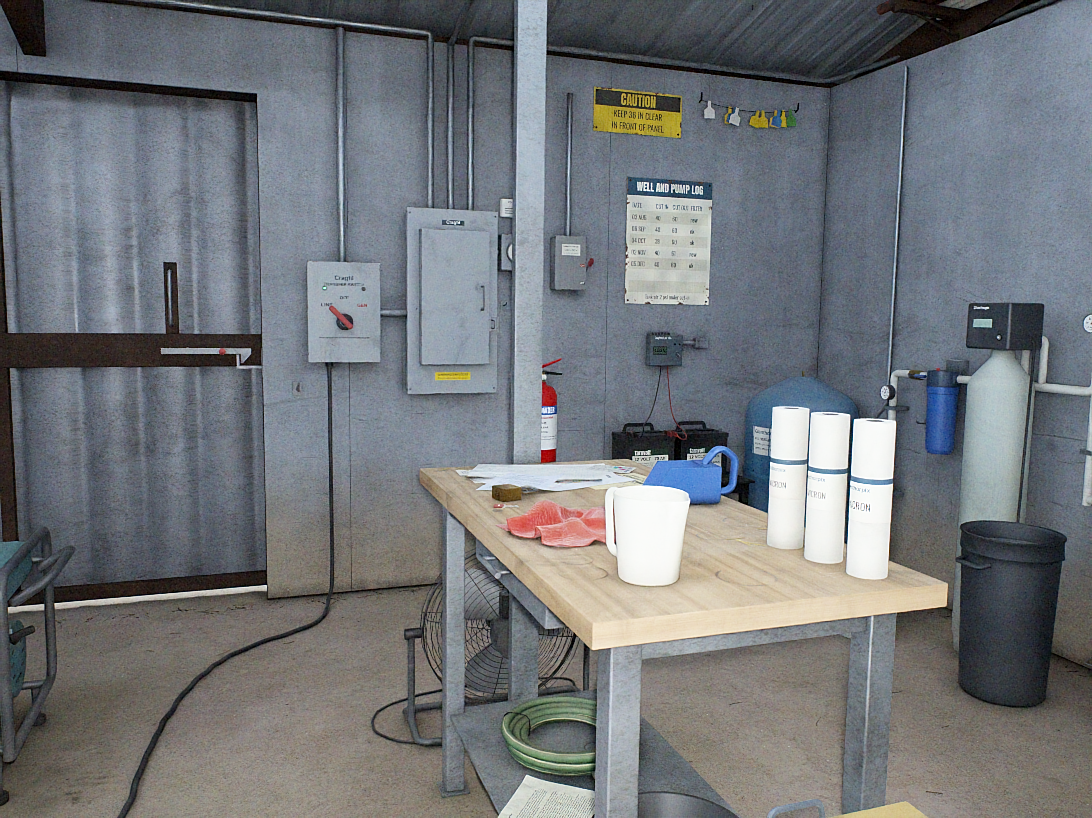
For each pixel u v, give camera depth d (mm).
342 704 2826
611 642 1177
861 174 4270
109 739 2576
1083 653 3193
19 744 2261
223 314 3794
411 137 3807
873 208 4195
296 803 2256
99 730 2630
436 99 3825
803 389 4107
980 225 3592
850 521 1396
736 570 1414
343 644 3332
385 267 3830
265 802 2259
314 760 2472
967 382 3568
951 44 3716
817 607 1284
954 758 2534
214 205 3736
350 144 3726
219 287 3777
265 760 2469
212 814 2202
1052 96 3262
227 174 3740
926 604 1352
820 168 4507
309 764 2450
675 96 4194
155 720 2698
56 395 3614
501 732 2097
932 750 2579
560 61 3991
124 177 3614
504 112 3931
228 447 3859
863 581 1365
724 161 4321
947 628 3594
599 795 1287
